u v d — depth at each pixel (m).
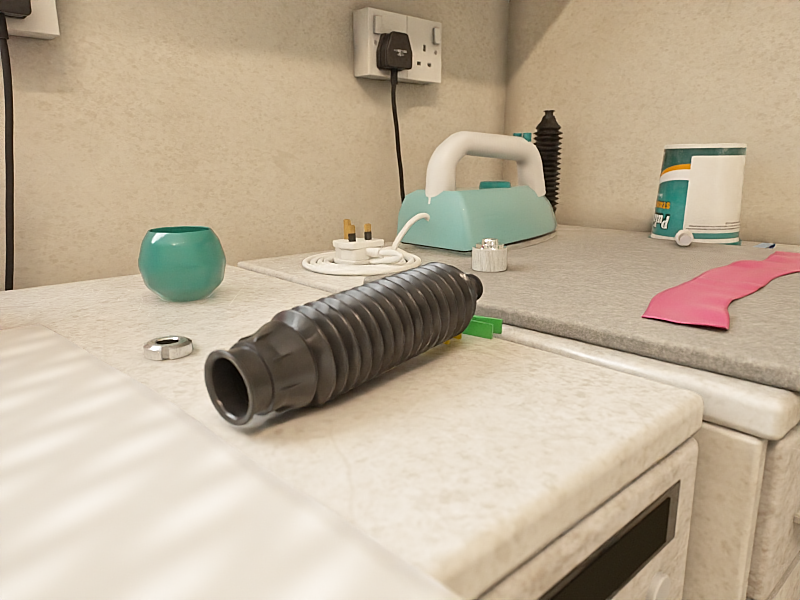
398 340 0.295
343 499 0.203
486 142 0.737
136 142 0.671
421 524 0.189
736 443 0.300
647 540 0.269
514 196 0.765
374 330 0.281
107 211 0.663
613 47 0.929
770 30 0.777
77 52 0.619
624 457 0.241
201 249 0.472
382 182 0.925
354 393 0.294
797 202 0.785
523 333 0.394
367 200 0.911
